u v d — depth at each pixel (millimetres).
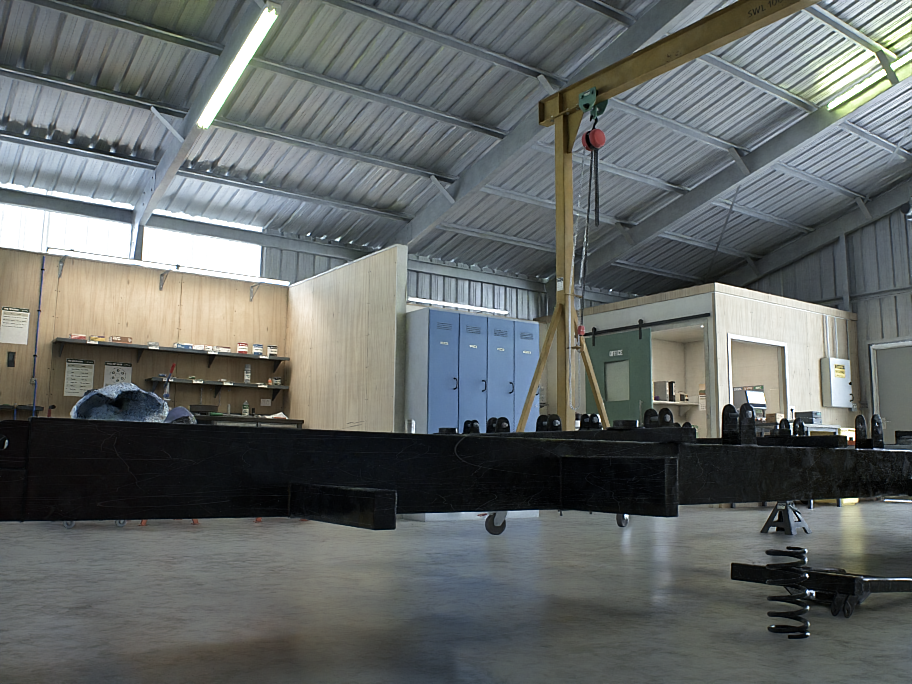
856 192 10661
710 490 2712
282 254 9486
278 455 1832
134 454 1648
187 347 8235
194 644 2250
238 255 9162
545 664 2091
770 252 12174
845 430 9345
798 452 3045
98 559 3991
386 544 4953
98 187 8134
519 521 6868
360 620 2635
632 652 2224
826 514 7818
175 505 1685
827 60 7875
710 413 9058
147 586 3217
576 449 2371
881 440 3468
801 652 2209
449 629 2514
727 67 7724
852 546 4921
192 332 8483
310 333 8594
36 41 6182
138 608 2753
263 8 5791
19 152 7454
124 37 6297
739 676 1968
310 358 8537
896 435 4816
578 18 6861
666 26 6615
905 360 10365
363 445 1962
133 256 8207
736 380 12299
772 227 11347
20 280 7559
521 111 7997
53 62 6422
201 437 1733
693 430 2619
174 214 8802
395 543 5017
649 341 9822
